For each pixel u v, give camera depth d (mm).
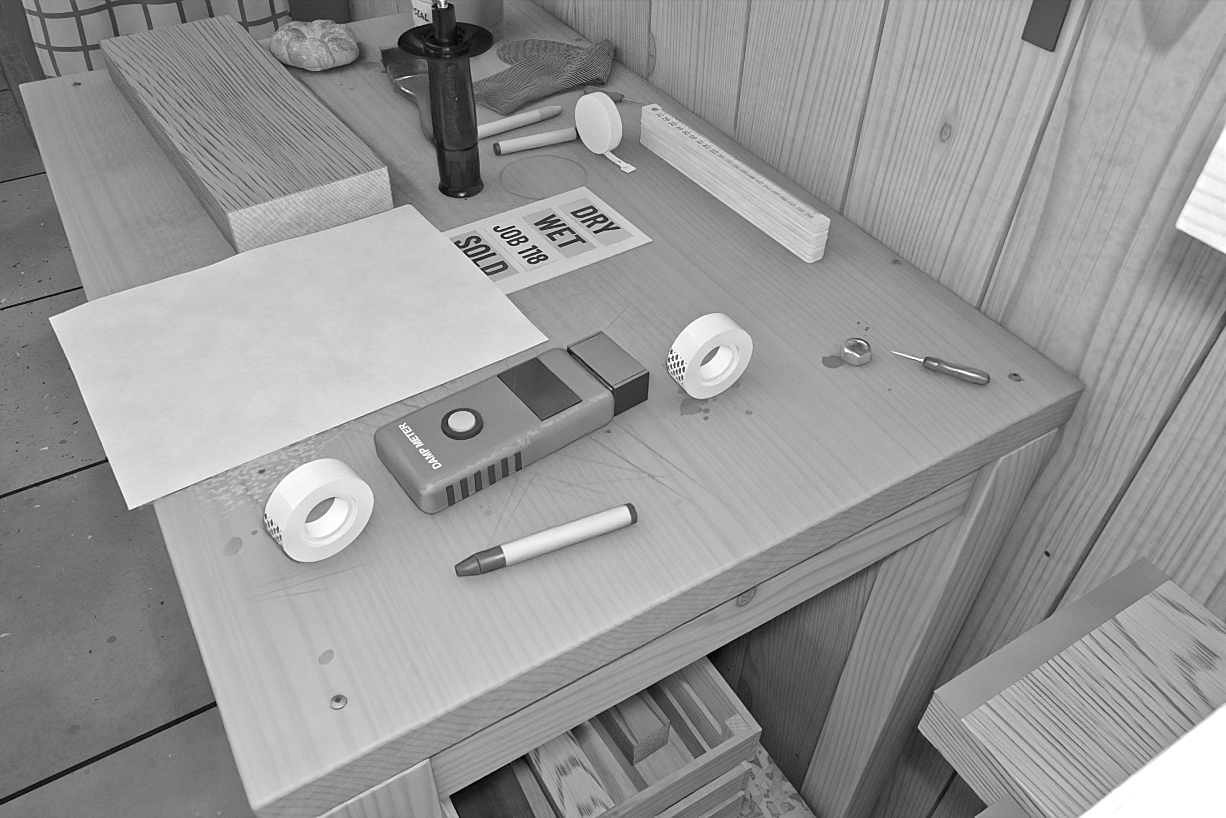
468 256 712
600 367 583
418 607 481
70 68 1529
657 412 592
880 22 670
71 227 735
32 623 1460
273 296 672
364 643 465
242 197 697
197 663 1414
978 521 669
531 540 499
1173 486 594
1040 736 459
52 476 1687
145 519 1618
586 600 486
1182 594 523
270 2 1619
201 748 1316
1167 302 555
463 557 505
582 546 512
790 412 595
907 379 620
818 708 1112
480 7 981
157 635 1449
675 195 789
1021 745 455
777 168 828
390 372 614
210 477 544
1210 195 264
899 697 838
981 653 815
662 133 822
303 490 468
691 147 793
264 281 686
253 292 675
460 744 486
